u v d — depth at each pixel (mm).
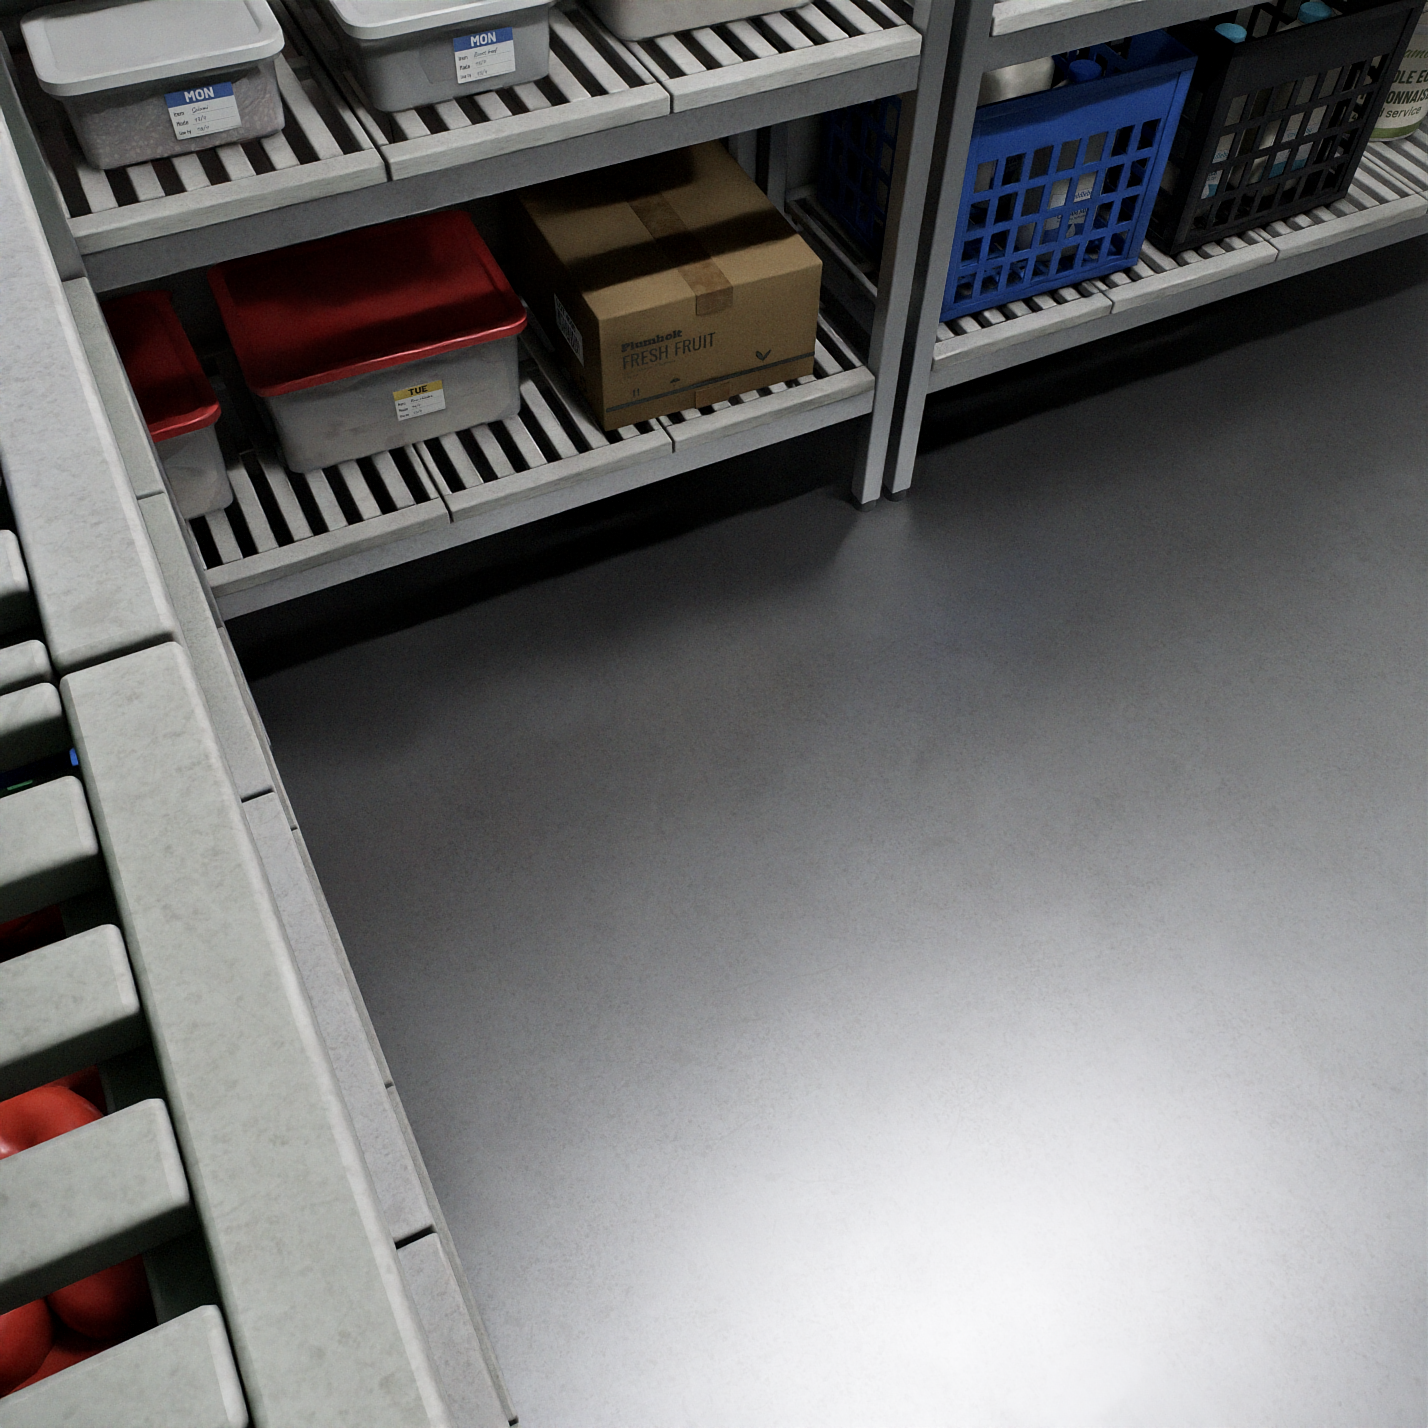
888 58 1469
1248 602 1920
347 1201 252
